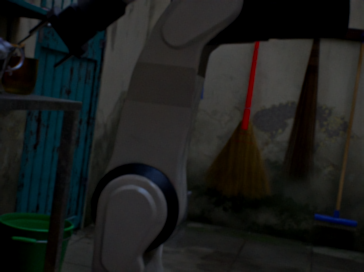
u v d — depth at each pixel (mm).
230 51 4184
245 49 4163
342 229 4066
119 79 3861
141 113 1032
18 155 2671
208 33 980
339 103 4048
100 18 1375
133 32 3998
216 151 4223
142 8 4111
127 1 1359
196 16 975
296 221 4125
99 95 3563
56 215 1550
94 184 3695
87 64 3363
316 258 3691
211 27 973
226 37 1025
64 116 1538
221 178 4175
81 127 3421
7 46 1293
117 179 1000
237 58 4175
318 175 4088
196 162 4253
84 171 3528
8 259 2362
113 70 3725
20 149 2681
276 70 4125
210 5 972
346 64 4032
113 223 994
